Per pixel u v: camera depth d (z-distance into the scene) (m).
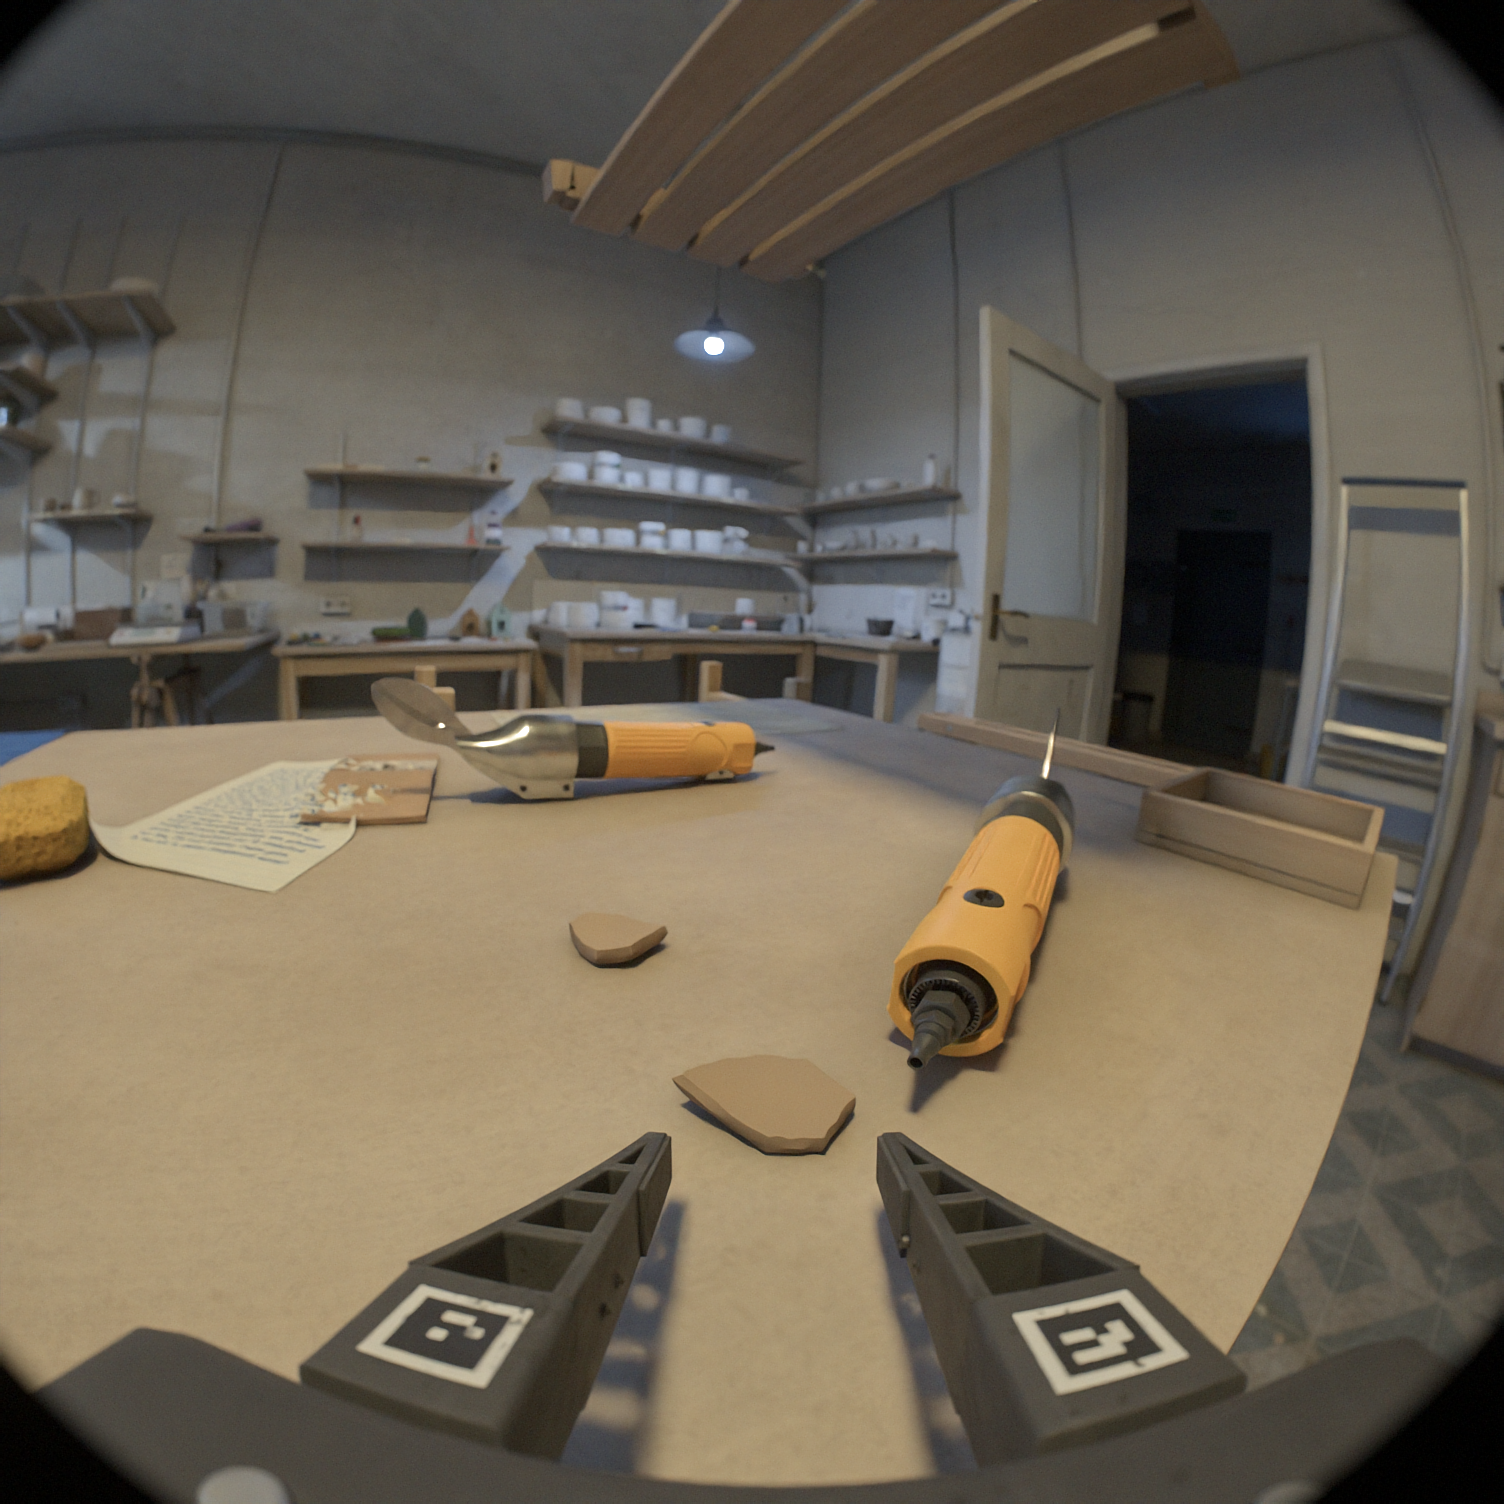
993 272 2.538
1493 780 0.829
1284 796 0.360
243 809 0.319
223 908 0.209
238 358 2.081
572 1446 0.057
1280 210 1.353
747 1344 0.080
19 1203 0.058
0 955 0.131
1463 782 1.160
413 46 1.533
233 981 0.166
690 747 0.437
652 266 3.032
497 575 2.960
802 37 0.288
